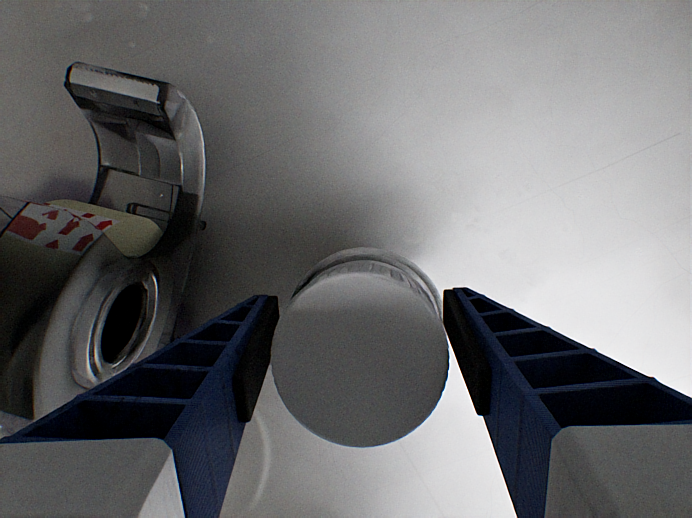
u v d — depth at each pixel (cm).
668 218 15.4
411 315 7.6
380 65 15.9
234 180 16.4
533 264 15.7
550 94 15.6
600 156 15.5
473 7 15.7
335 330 7.7
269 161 16.3
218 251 16.5
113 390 6.7
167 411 6.1
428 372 7.6
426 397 7.6
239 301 16.4
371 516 16.3
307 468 16.4
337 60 16.0
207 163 16.4
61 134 16.8
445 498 16.1
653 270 15.5
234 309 9.5
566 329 15.7
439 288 16.0
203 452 6.0
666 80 15.3
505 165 15.7
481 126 15.7
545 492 5.3
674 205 15.4
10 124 16.9
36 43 16.8
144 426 6.2
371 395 7.7
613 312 15.6
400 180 16.0
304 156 16.2
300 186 16.2
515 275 15.8
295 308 7.8
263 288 16.4
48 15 16.7
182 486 5.4
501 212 15.8
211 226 16.5
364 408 7.7
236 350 7.7
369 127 16.0
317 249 16.2
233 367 7.5
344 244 16.1
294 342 7.8
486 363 7.4
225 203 16.4
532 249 15.7
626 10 15.4
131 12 16.5
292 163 16.2
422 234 16.0
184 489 5.4
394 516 16.2
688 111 15.3
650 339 15.5
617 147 15.5
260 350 8.5
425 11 15.8
